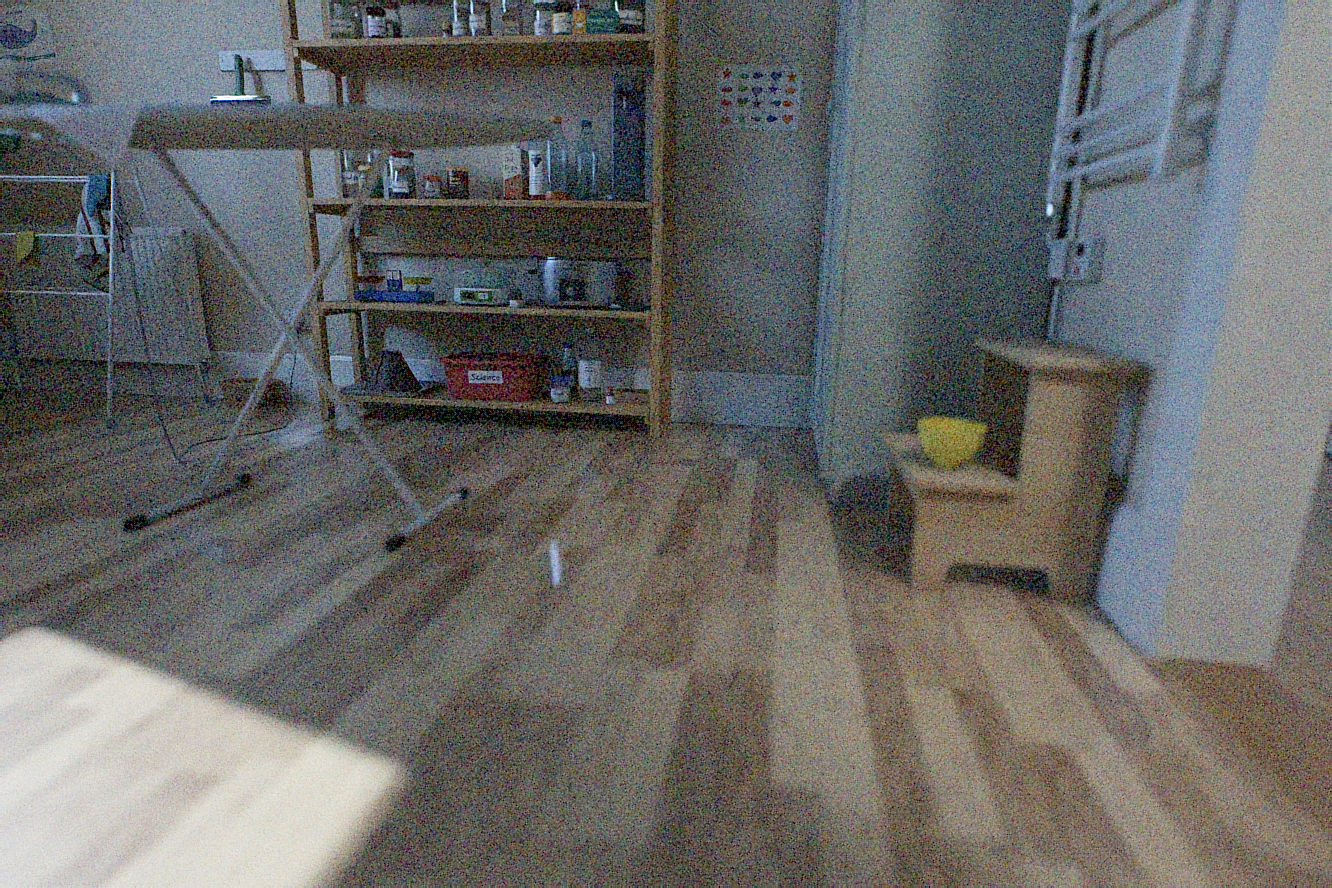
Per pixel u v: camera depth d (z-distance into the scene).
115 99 2.923
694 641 1.225
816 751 0.955
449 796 0.861
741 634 1.251
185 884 0.734
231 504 1.839
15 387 3.290
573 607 1.335
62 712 1.001
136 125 1.464
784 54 2.547
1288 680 1.147
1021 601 1.398
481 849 0.785
